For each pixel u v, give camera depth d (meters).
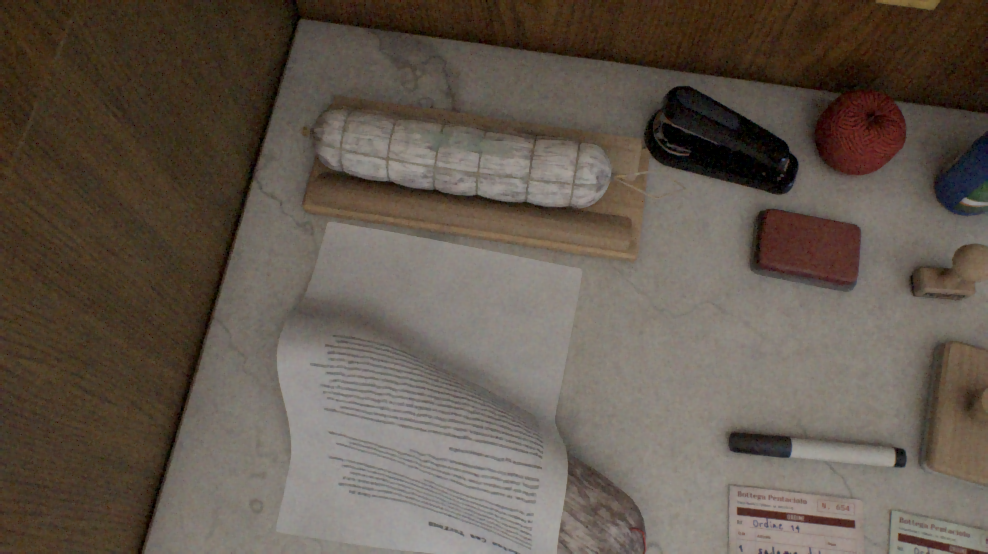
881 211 0.752
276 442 0.682
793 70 0.780
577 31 0.778
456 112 0.749
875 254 0.738
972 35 0.697
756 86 0.797
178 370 0.678
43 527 0.515
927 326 0.715
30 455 0.490
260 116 0.773
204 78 0.643
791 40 0.741
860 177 0.764
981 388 0.650
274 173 0.766
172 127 0.603
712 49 0.770
